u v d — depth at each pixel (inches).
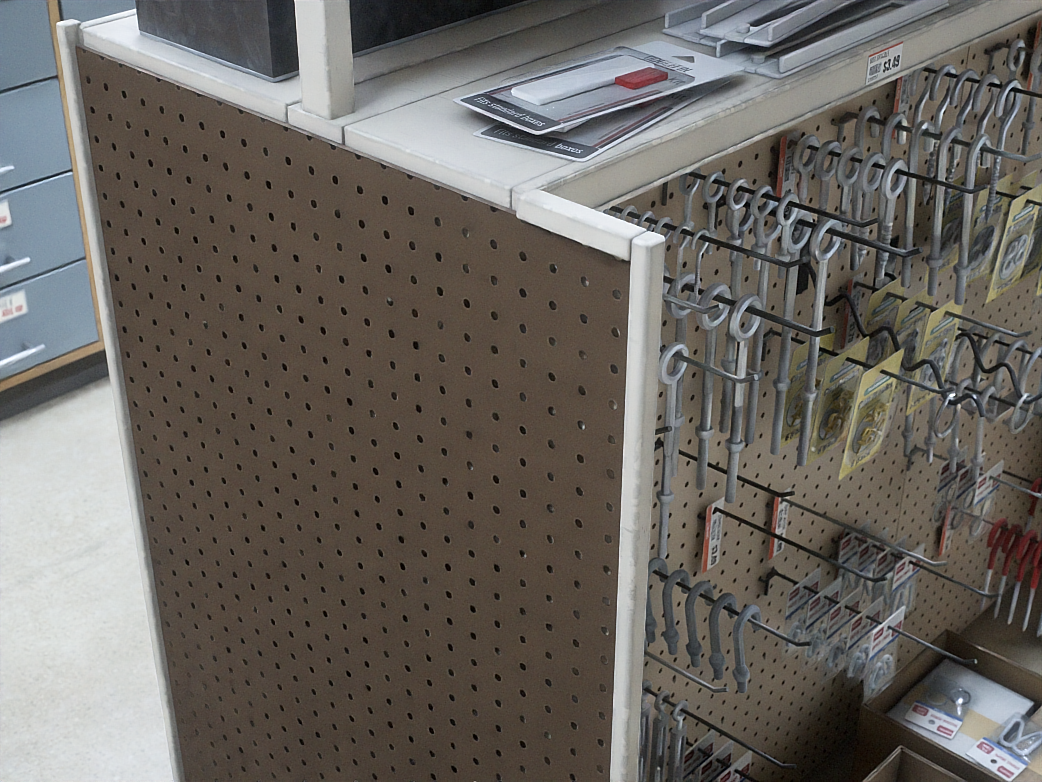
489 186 38.06
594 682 42.35
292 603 52.60
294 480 49.45
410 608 47.49
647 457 37.55
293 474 49.74
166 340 51.85
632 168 40.10
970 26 51.16
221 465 52.44
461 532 44.08
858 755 78.29
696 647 59.26
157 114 46.99
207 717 60.96
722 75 43.09
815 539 72.22
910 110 64.31
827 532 72.93
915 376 63.09
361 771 53.69
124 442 56.31
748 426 58.47
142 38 47.73
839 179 55.63
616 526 39.23
